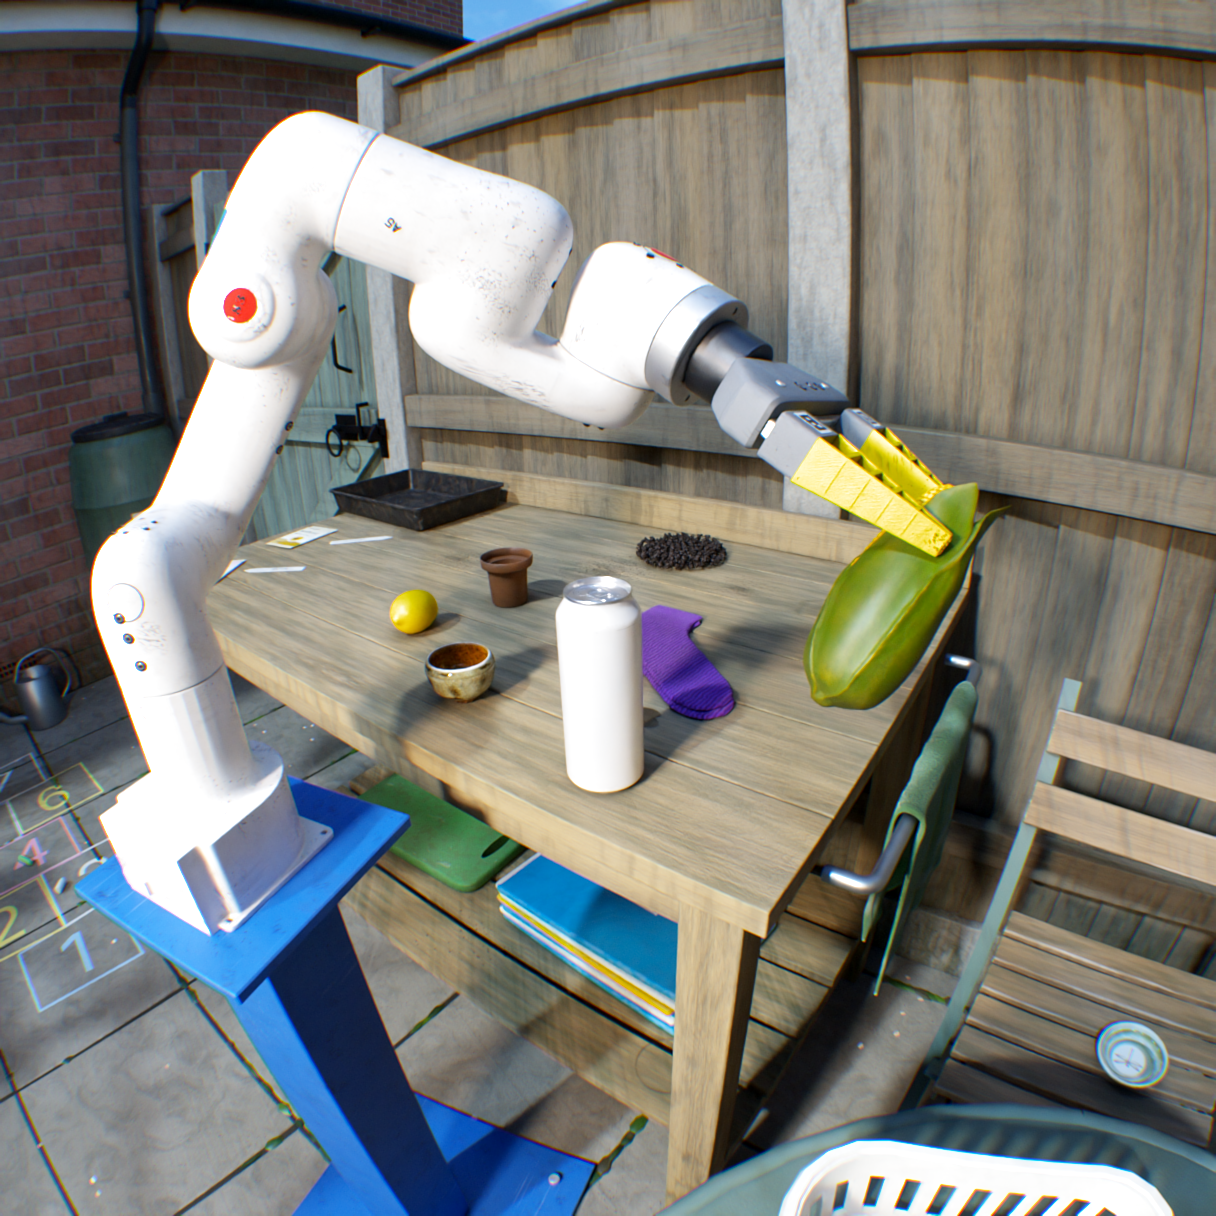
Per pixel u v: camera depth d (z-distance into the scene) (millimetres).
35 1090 918
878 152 885
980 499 983
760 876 482
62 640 2371
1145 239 717
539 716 695
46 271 1994
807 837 517
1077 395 843
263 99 2468
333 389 1829
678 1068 638
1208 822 880
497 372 421
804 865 496
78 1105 919
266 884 479
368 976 1315
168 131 2191
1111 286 766
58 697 2209
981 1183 299
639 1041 946
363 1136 615
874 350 1003
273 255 350
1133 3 560
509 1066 1132
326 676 780
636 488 1280
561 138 1184
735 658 797
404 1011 1238
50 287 2025
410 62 2789
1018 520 955
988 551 1003
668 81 995
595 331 421
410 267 382
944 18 717
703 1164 691
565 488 1365
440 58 1241
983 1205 303
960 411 962
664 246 1145
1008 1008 715
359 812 580
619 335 414
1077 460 841
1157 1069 571
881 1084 1050
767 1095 861
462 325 397
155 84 2067
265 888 478
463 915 1192
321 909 475
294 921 459
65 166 1911
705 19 940
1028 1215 314
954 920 1216
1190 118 611
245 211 335
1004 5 662
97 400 2304
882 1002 1218
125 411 2201
